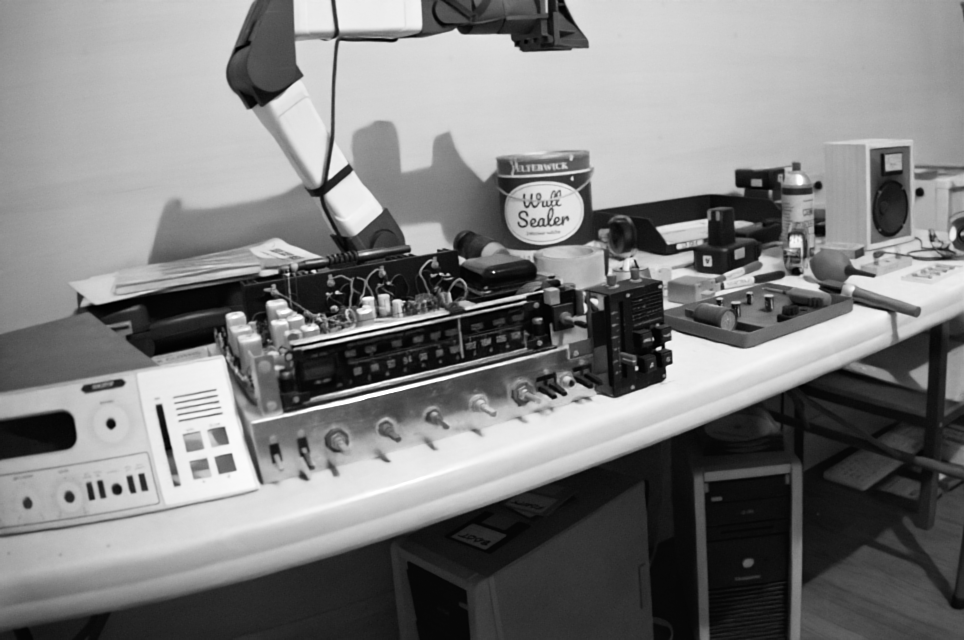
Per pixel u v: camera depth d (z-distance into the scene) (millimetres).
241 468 575
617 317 750
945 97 2488
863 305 1034
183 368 602
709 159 1844
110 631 1062
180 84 1117
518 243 1391
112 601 443
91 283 965
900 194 1412
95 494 500
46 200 988
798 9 1991
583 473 1342
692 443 1442
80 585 426
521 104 1520
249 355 591
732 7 1843
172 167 1125
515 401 716
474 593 1007
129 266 1092
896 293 1083
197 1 1114
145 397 570
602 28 1619
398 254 997
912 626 1428
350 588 1379
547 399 737
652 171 1741
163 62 1093
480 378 693
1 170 927
